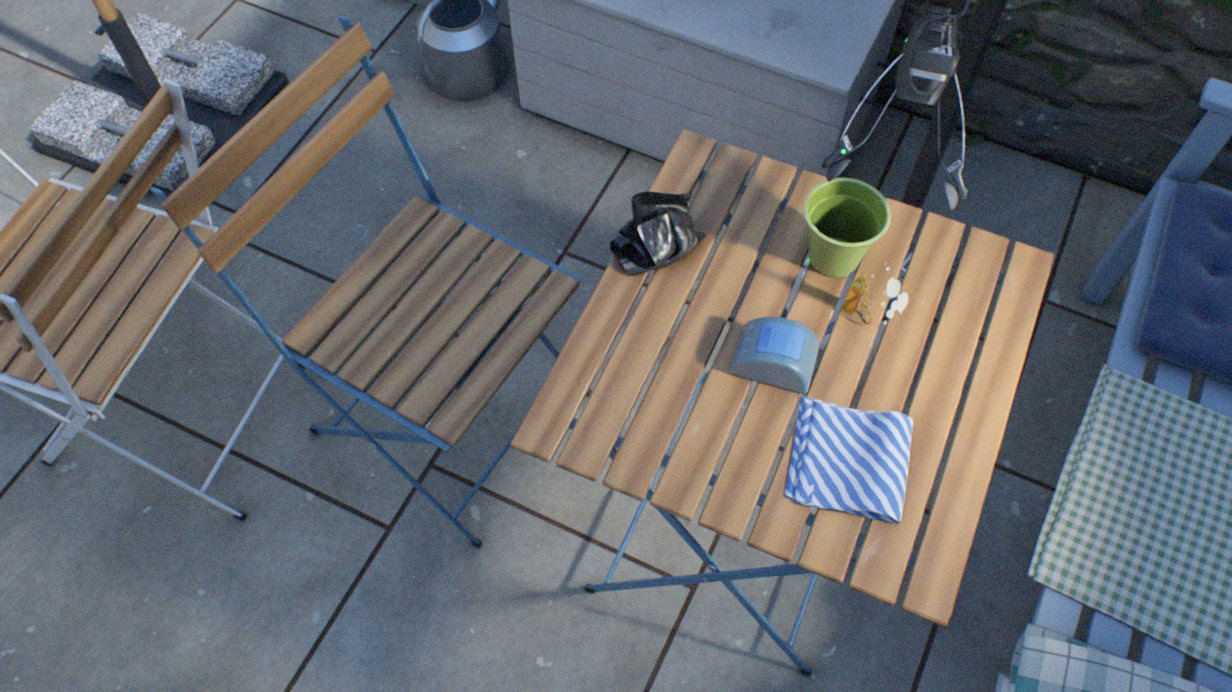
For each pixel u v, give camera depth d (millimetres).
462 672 1924
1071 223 2465
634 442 1350
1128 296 1834
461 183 2500
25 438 2152
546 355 2264
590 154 2550
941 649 1954
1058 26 2245
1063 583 1564
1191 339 1730
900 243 1515
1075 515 1618
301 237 2415
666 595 2000
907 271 1490
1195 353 1723
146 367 2239
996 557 2045
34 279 1385
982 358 1419
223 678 1914
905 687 1919
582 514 2081
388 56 2709
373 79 1659
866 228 1462
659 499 1311
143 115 1495
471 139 2570
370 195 2479
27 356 1711
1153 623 1537
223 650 1939
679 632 1965
